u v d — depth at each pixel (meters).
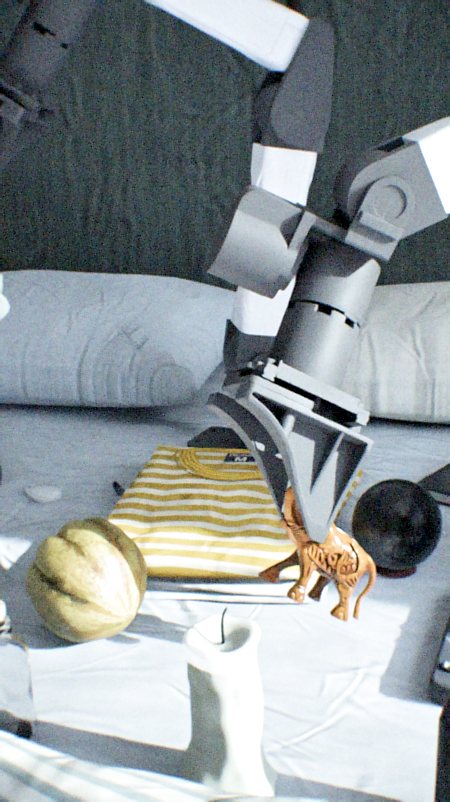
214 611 0.854
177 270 1.713
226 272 0.741
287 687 0.748
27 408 1.370
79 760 0.578
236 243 0.727
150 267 1.723
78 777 0.551
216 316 1.447
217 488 0.996
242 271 0.737
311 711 0.720
